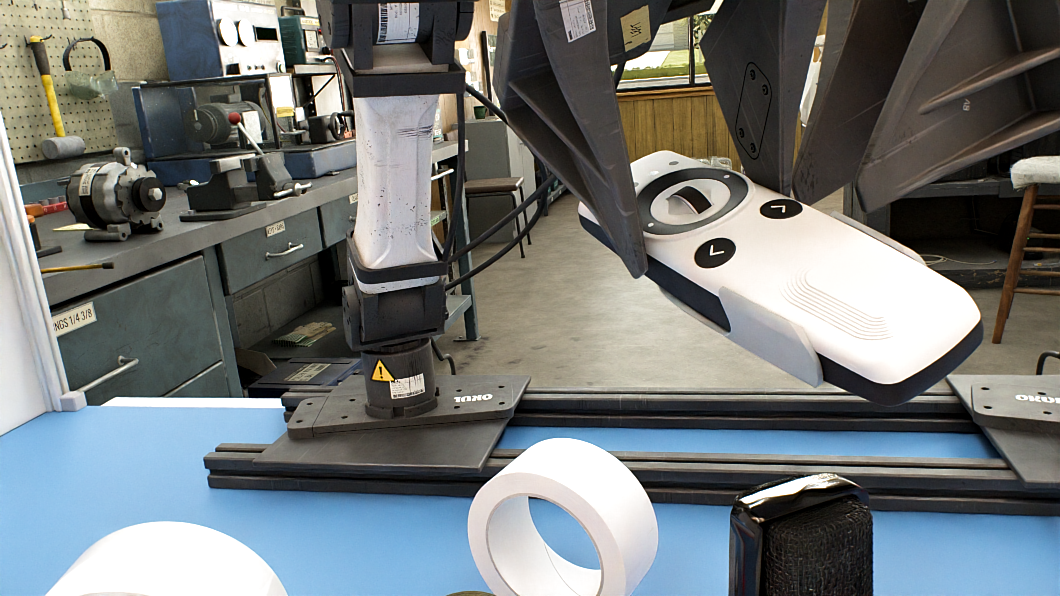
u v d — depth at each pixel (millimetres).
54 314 1314
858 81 304
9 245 869
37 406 909
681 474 614
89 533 649
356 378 843
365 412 726
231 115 2365
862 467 594
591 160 268
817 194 302
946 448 675
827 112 299
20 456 806
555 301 4238
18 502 710
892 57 309
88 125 2338
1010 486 567
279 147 2409
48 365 902
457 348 3616
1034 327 3307
